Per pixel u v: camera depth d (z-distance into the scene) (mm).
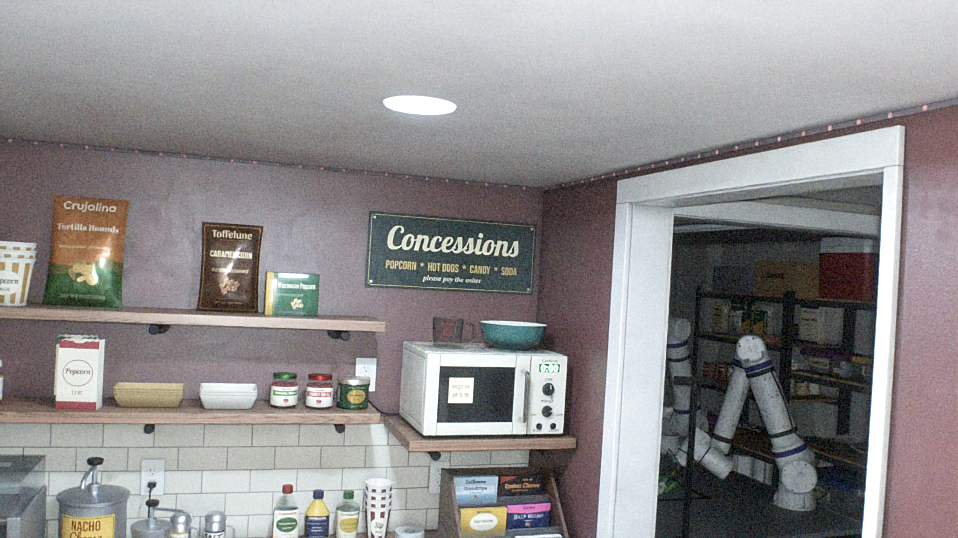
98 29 1102
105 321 2137
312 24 1037
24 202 2279
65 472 2312
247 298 2399
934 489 1198
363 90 1415
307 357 2554
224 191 2465
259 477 2498
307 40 1114
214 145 2201
